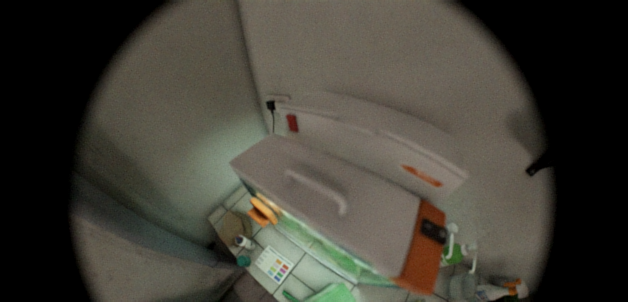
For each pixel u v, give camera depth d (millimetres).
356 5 96
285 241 454
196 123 314
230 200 565
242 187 607
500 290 140
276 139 238
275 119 496
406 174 169
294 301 329
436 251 108
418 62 130
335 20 137
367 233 130
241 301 883
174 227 384
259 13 160
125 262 195
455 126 161
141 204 241
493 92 69
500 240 174
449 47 76
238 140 492
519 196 100
